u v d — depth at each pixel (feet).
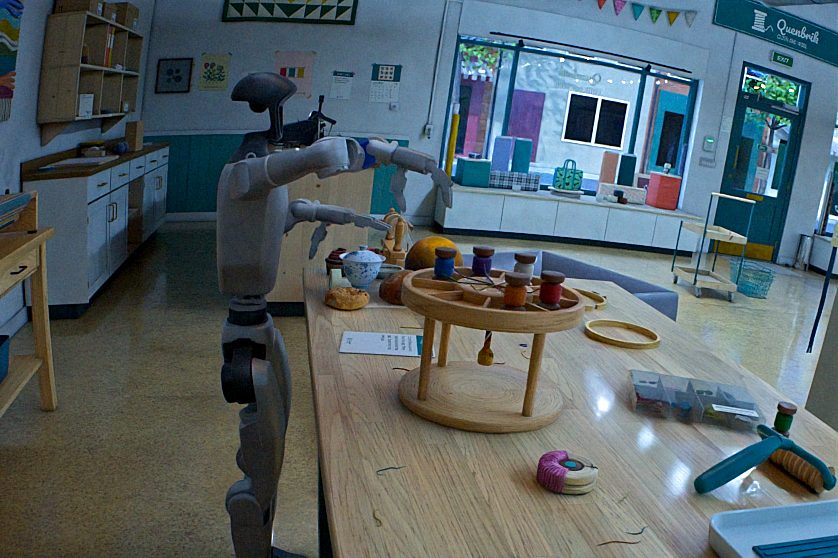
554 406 3.233
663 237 25.766
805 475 2.930
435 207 24.335
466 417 2.989
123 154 13.917
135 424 8.369
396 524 2.283
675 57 24.170
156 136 19.884
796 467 2.974
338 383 3.264
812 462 2.810
